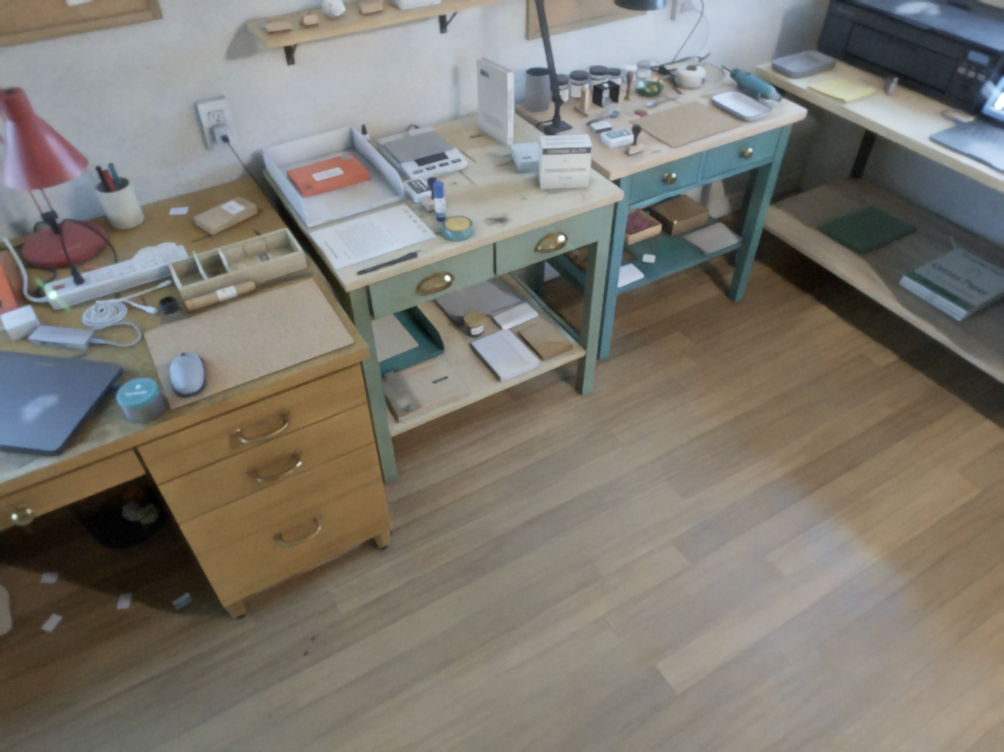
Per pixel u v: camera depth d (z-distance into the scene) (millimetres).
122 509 1868
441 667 1741
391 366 2199
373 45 1946
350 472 1667
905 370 2472
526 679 1719
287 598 1874
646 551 1968
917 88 2229
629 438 2259
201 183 1933
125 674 1733
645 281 2449
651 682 1712
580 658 1755
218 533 1565
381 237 1728
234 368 1401
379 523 1844
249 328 1487
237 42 1770
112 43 1638
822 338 2593
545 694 1694
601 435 2269
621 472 2164
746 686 1704
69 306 1549
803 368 2482
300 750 1608
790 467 2173
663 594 1876
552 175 1863
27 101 1289
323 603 1863
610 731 1633
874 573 1916
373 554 1966
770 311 2704
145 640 1794
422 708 1672
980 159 1918
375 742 1619
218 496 1499
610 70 2335
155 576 1922
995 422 2298
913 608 1843
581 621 1824
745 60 2694
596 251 1998
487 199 1854
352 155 1983
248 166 1970
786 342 2579
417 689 1704
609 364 2502
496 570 1929
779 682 1710
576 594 1878
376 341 2282
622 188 2057
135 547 1986
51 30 1551
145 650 1775
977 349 2230
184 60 1734
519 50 2183
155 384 1305
